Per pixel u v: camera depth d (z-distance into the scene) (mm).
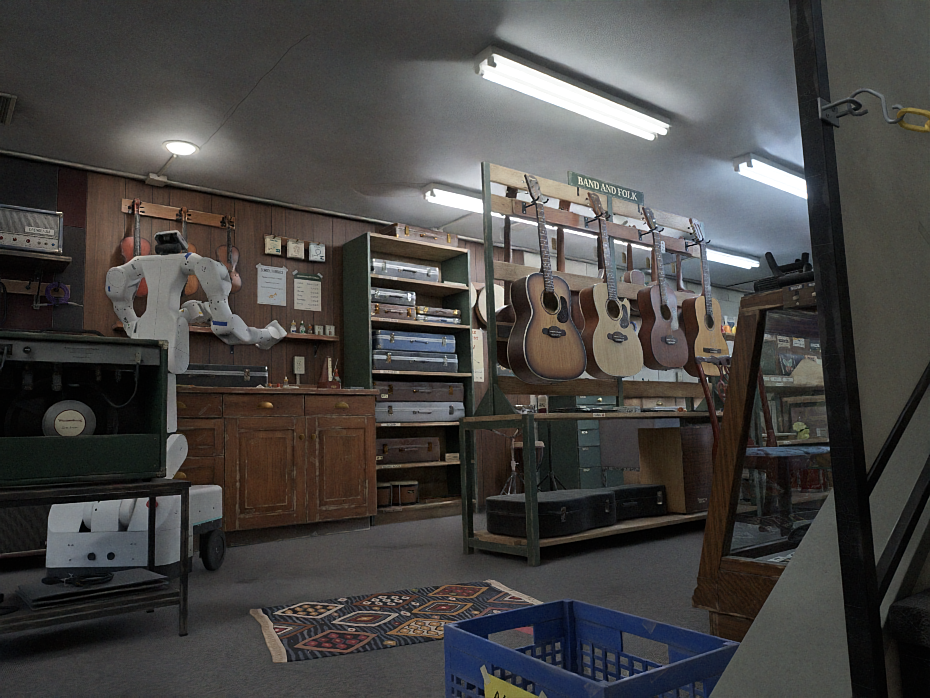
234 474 3819
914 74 994
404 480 4965
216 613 2349
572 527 3184
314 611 2321
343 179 4313
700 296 4153
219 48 2836
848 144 826
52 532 2733
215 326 3262
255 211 4649
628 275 4097
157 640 2048
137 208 4107
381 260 4849
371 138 3735
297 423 4077
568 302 3384
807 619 905
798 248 6373
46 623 1877
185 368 3202
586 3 2616
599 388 3716
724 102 3452
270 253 4634
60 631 2184
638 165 4241
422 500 4950
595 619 1329
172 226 4304
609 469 5310
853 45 868
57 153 3796
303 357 4708
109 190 4103
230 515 3781
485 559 3197
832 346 746
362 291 4764
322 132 3643
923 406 1213
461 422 3422
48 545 2735
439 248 5149
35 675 1768
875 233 846
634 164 4223
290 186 4403
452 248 5195
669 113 3554
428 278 5083
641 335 3816
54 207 3916
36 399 2160
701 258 4211
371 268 4802
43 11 2559
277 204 4730
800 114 786
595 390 3695
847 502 727
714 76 3193
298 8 2590
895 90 940
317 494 4107
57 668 1818
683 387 4181
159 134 3604
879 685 703
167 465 3033
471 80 3158
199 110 3358
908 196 927
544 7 2633
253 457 3895
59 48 2799
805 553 1017
